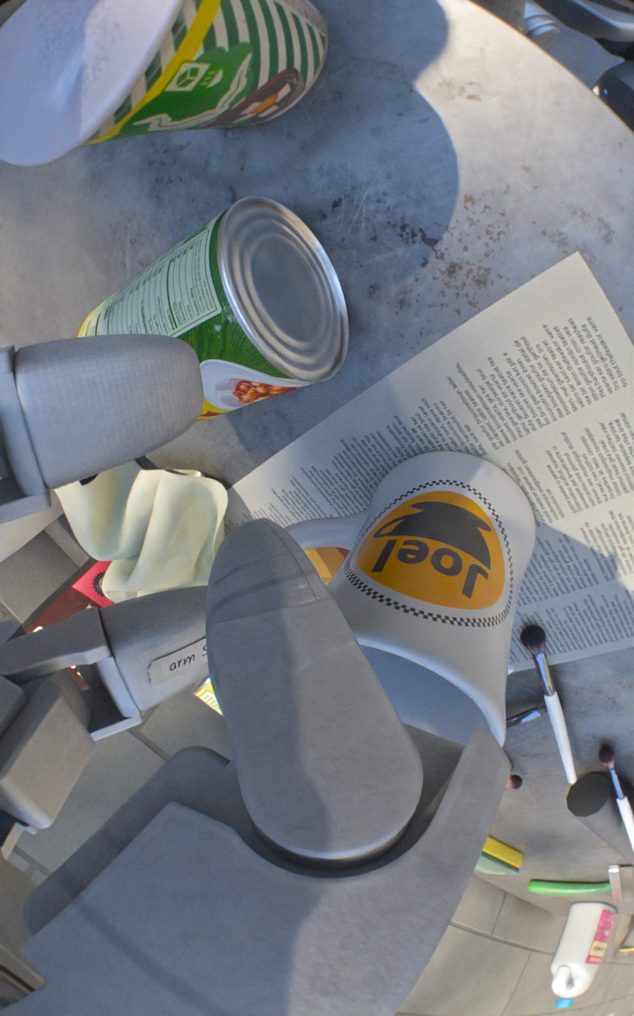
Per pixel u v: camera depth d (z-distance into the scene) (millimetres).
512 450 198
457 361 186
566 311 153
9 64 65
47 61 65
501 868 472
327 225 173
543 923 693
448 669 120
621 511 189
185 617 94
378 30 110
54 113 77
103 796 420
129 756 460
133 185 192
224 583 57
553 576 227
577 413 174
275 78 113
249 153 163
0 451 69
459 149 133
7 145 88
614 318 145
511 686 294
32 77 69
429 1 92
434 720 177
